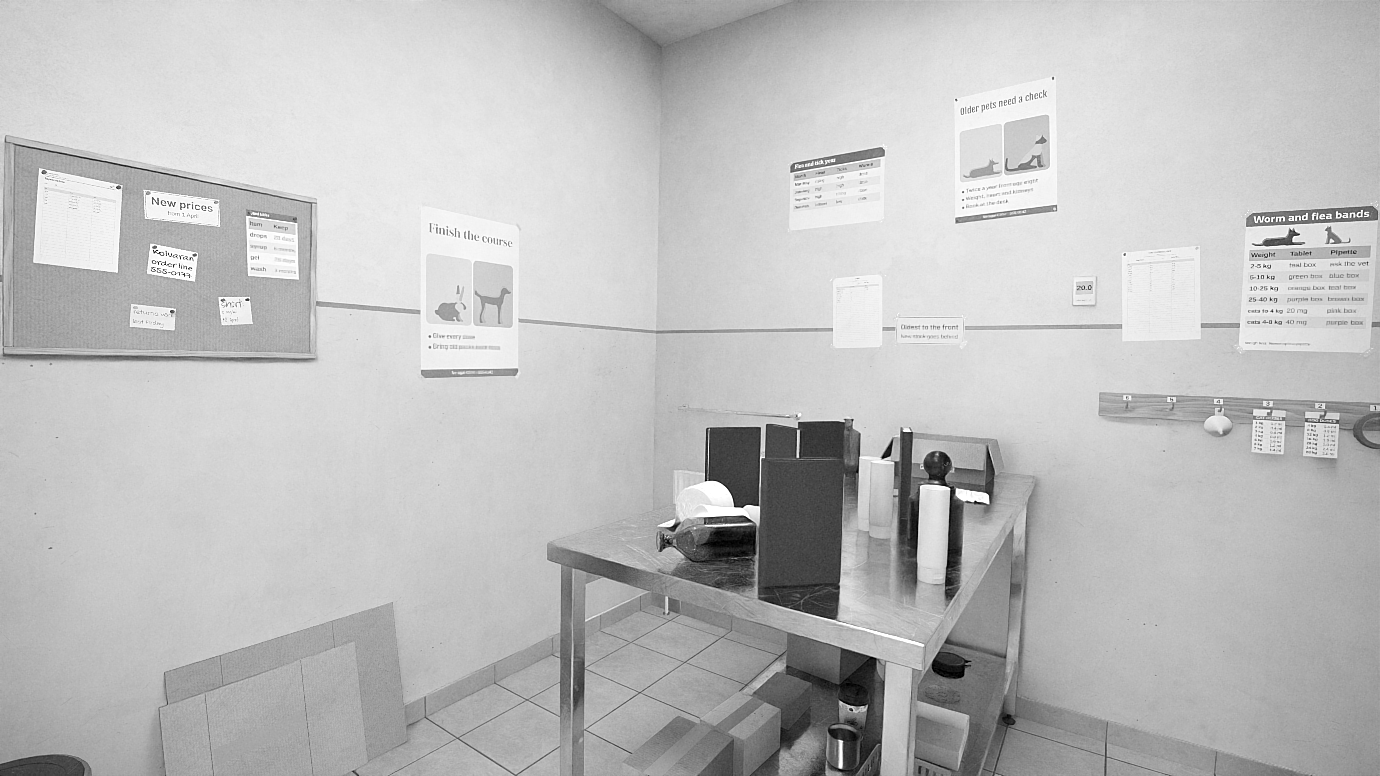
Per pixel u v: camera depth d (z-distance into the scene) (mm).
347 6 1801
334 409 1824
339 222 1815
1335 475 1674
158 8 1427
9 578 1252
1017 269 2157
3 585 1244
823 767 1525
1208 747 1840
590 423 2744
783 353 2700
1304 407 1702
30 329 1264
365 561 1916
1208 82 1829
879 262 2447
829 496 1022
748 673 2462
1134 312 1956
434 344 2093
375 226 1907
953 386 2289
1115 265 1985
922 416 2356
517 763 1866
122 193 1384
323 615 1812
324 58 1756
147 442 1451
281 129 1672
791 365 2678
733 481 1490
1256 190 1769
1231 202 1805
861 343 2494
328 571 1822
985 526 1420
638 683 2366
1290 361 1730
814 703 1823
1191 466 1872
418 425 2054
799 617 913
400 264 1981
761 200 2754
